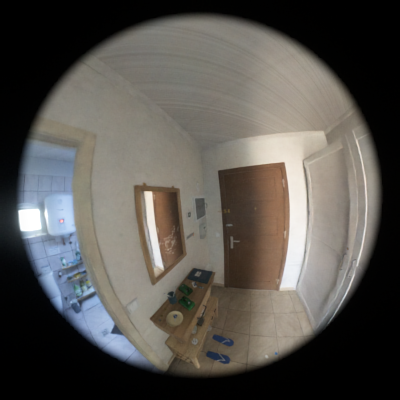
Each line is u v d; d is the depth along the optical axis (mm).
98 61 172
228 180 1439
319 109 485
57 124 148
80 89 181
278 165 1131
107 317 641
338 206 470
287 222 1087
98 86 250
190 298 603
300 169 1007
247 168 1312
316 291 512
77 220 246
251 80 436
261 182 1252
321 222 691
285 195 1104
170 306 519
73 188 260
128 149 489
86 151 276
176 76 418
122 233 427
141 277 462
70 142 222
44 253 487
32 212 461
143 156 595
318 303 411
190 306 503
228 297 1200
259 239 1255
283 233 1114
